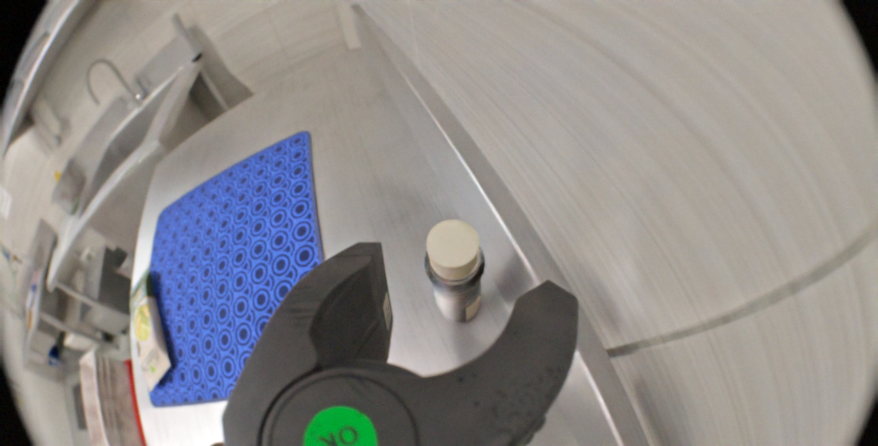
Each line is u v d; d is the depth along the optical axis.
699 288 0.068
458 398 0.064
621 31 0.059
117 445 0.454
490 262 0.254
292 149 0.373
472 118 0.202
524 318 0.090
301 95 0.442
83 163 0.604
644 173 0.079
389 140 0.364
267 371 0.066
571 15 0.073
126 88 0.580
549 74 0.102
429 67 0.237
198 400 0.218
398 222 0.307
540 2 0.081
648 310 0.099
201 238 0.318
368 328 0.129
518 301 0.099
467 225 0.145
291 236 0.307
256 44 0.927
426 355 0.245
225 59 0.891
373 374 0.069
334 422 0.056
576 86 0.091
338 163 0.353
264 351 0.071
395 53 0.296
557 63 0.094
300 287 0.098
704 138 0.051
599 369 0.140
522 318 0.090
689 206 0.065
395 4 0.236
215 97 0.961
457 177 0.242
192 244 0.315
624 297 0.113
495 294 0.266
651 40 0.052
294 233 0.308
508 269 0.210
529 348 0.078
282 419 0.054
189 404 0.215
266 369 0.066
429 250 0.140
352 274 0.109
